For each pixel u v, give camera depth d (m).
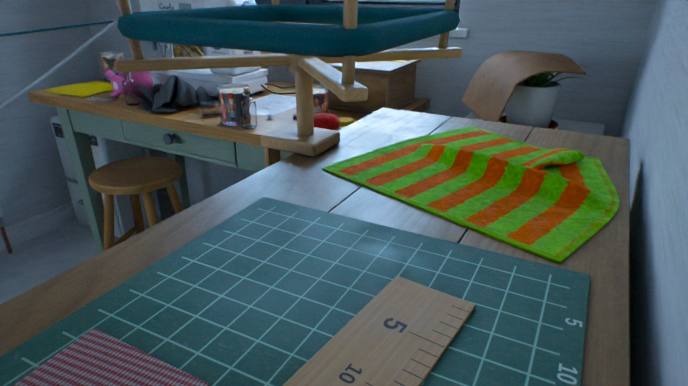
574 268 0.366
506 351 0.280
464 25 1.419
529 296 0.328
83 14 2.194
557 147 0.630
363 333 0.290
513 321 0.304
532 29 1.336
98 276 0.356
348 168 0.555
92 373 0.262
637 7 1.206
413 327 0.295
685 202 0.328
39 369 0.265
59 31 2.117
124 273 0.360
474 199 0.476
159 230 0.421
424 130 0.703
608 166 0.566
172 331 0.296
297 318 0.307
